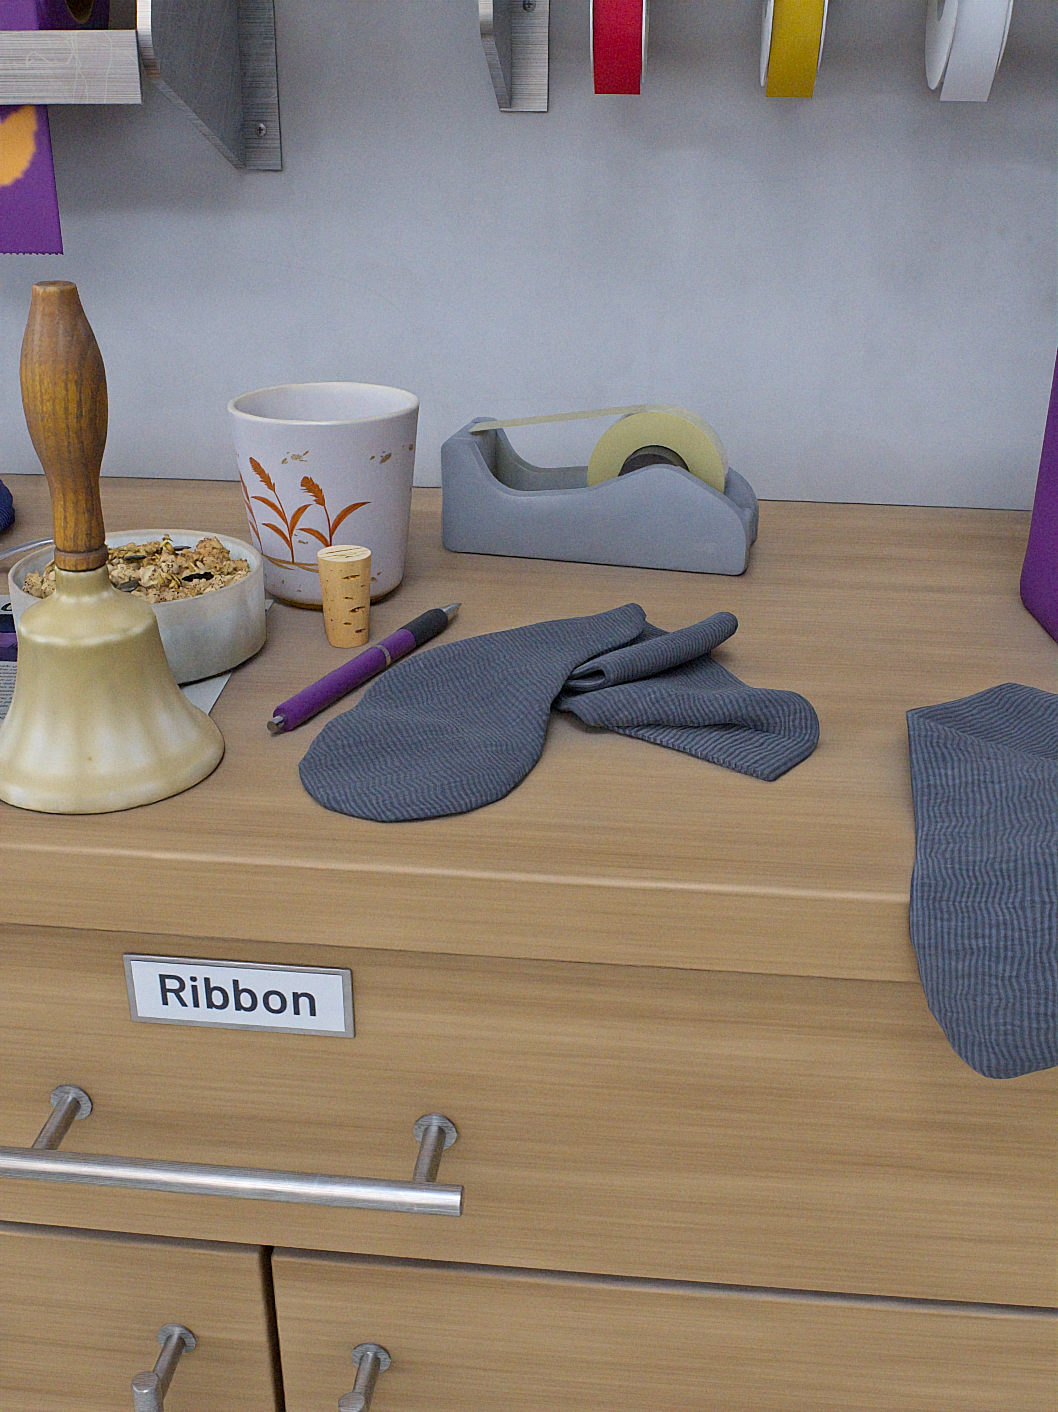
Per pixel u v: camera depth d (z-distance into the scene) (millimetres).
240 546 600
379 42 719
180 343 793
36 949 469
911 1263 487
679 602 643
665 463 666
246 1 714
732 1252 493
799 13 611
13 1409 565
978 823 442
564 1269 503
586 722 510
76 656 452
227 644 554
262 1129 491
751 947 428
